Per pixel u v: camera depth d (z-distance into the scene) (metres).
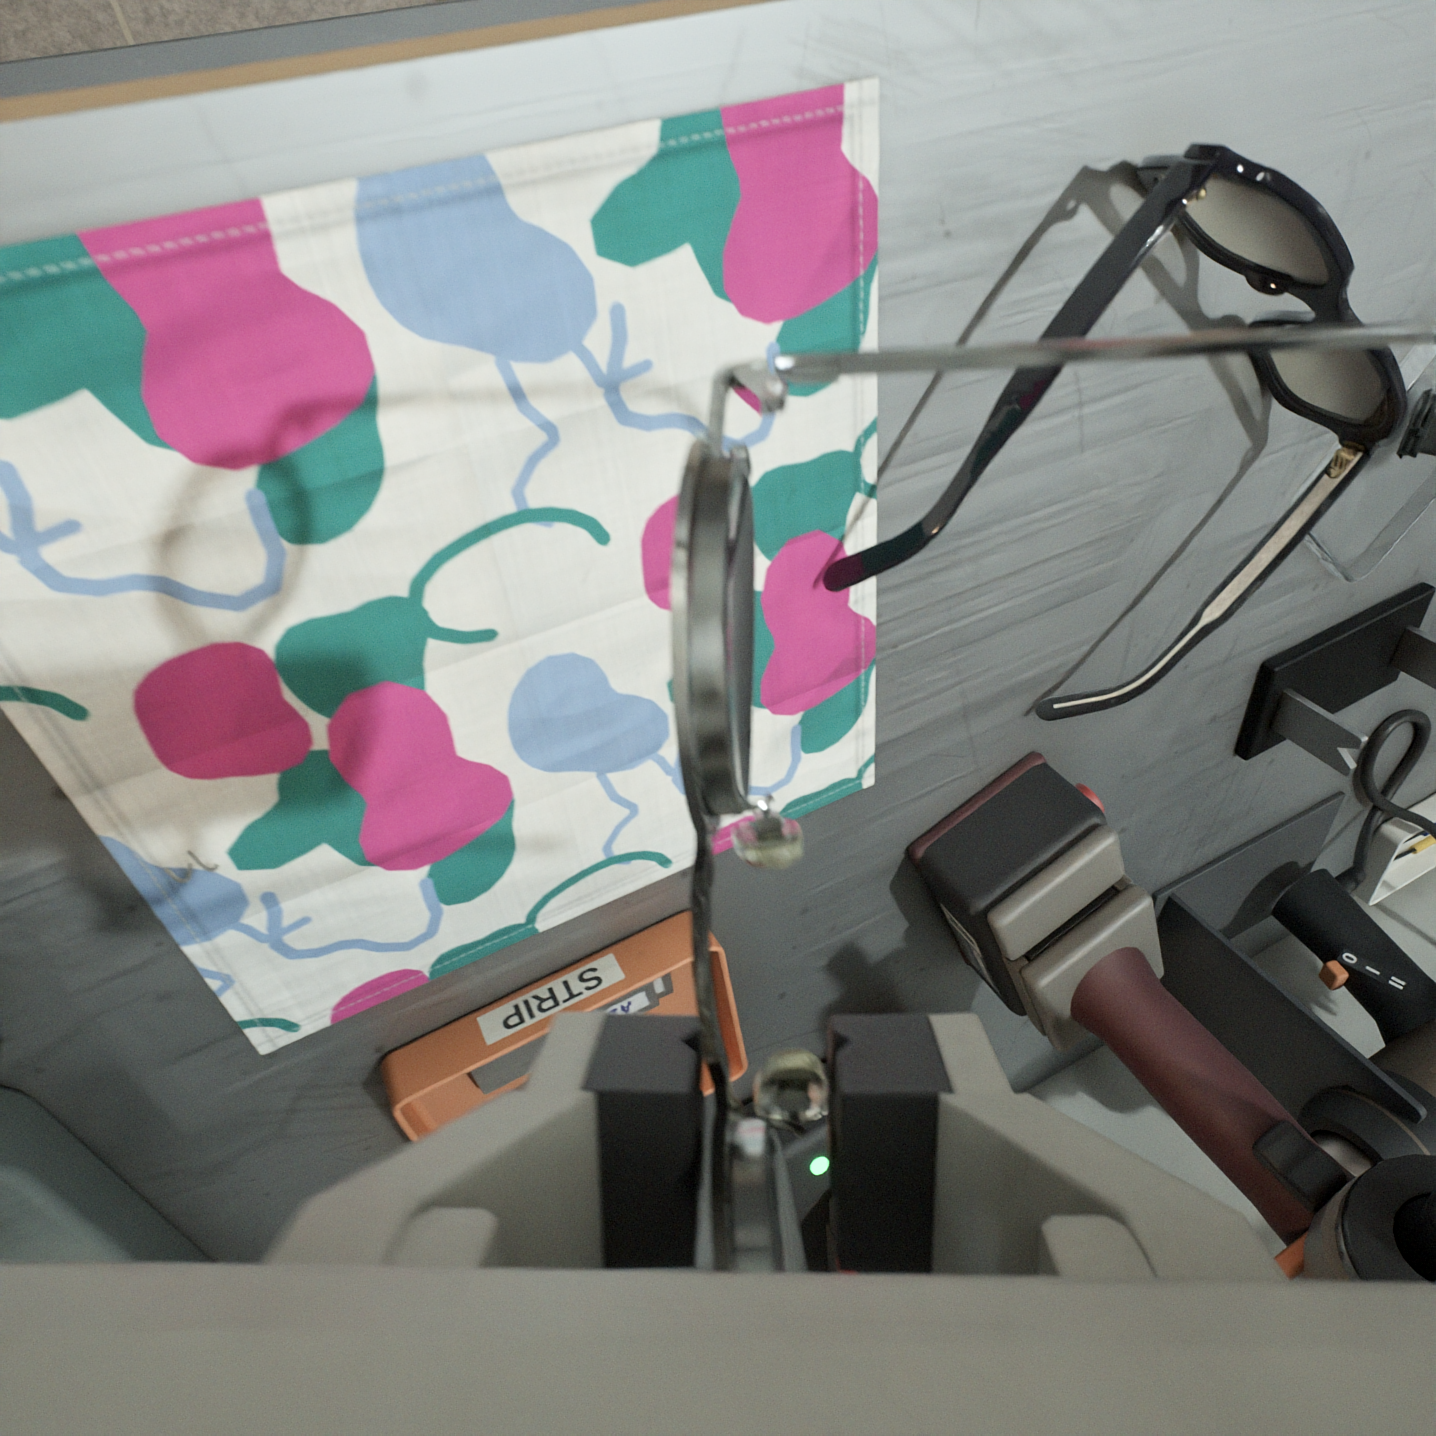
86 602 0.207
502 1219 0.075
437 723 0.264
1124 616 0.383
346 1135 0.345
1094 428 0.318
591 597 0.264
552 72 0.193
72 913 0.248
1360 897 0.684
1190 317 0.309
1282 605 0.434
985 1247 0.079
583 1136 0.083
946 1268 0.084
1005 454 0.306
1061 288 0.280
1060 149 0.254
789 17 0.207
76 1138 0.286
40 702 0.214
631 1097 0.084
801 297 0.243
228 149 0.177
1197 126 0.270
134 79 0.680
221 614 0.221
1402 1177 0.273
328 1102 0.331
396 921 0.297
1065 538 0.341
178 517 0.206
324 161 0.184
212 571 0.215
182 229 0.179
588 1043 0.092
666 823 0.328
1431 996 0.515
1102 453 0.326
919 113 0.231
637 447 0.246
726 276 0.231
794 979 0.421
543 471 0.238
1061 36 0.237
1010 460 0.308
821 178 0.228
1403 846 0.690
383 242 0.195
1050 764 0.419
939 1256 0.085
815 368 0.109
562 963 0.346
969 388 0.285
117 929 0.256
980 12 0.225
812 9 0.208
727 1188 0.083
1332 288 0.265
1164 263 0.292
